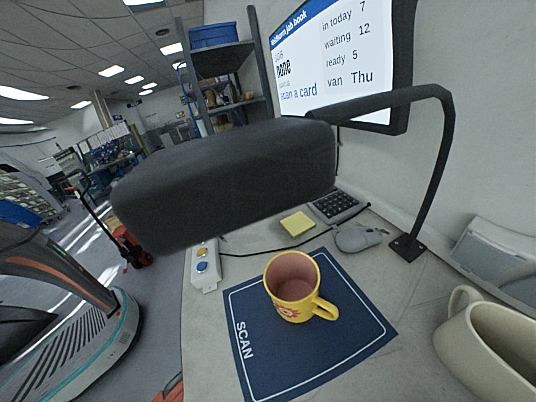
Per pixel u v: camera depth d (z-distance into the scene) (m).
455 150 0.222
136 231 0.066
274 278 0.277
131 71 3.786
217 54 0.853
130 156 3.345
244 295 0.311
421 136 0.275
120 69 3.273
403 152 0.324
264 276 0.239
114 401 0.646
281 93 0.573
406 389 0.143
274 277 0.277
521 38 0.133
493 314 0.137
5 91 2.562
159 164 0.068
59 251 0.661
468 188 0.216
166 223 0.069
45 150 4.478
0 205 2.773
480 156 0.186
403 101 0.122
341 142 0.507
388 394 0.143
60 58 2.004
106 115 4.182
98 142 3.391
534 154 0.142
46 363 0.668
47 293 1.327
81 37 1.757
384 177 0.396
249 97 1.015
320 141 0.079
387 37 0.184
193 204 0.070
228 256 0.408
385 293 0.259
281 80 0.536
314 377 0.179
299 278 0.307
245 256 0.394
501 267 0.159
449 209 0.260
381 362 0.174
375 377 0.160
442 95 0.139
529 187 0.150
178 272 1.447
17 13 1.516
